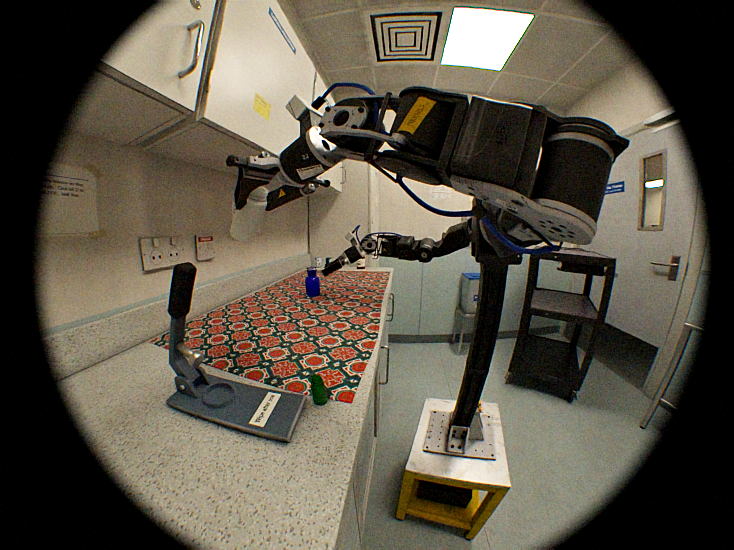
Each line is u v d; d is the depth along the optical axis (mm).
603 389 952
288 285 980
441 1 740
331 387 315
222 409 213
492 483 359
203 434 175
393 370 1696
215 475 131
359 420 245
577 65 938
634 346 934
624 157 992
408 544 426
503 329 2026
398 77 1576
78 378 186
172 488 107
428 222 1976
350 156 209
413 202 1966
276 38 431
